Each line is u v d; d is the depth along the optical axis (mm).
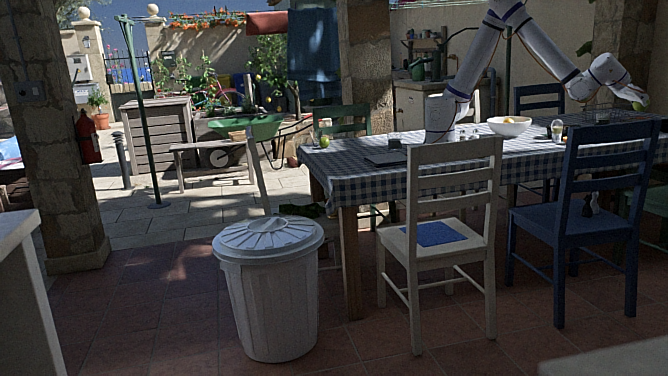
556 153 2449
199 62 11210
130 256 3522
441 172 2338
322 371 2127
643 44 3864
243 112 6504
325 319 2528
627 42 3828
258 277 2040
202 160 6091
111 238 3913
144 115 4424
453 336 2311
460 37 6832
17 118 3016
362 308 2608
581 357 668
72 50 10580
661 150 2597
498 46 5953
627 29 3798
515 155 2478
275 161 6174
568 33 4768
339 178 2275
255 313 2115
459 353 2184
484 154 1995
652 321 2324
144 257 3485
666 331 2244
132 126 5823
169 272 3218
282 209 2739
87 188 3328
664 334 2223
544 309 2483
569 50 4783
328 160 2666
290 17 4178
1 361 1554
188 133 5968
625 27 3789
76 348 2439
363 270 3040
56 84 3015
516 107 3737
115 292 2996
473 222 3693
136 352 2368
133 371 2226
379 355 2209
